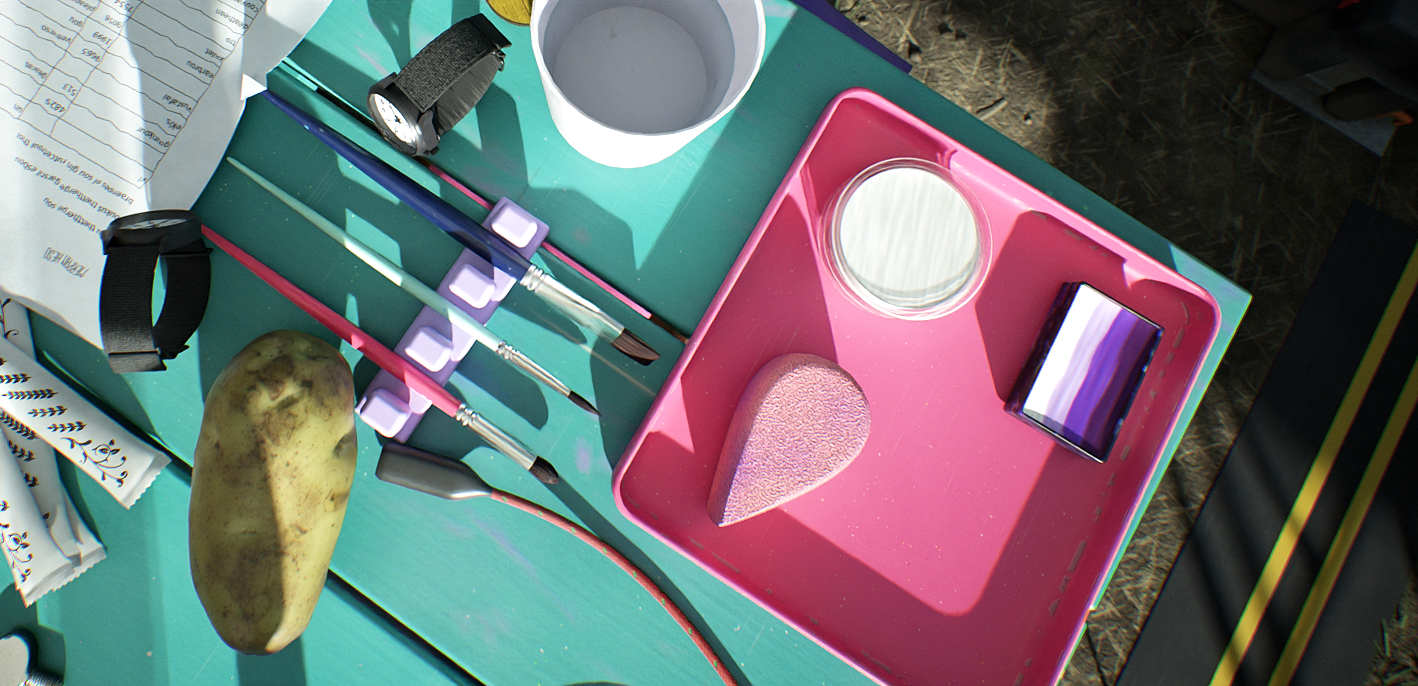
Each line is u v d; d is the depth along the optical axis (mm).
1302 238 1141
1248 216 1145
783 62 398
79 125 383
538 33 310
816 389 339
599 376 369
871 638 350
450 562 354
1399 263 1127
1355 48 1034
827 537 357
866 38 487
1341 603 1048
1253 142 1164
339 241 368
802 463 334
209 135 380
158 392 363
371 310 372
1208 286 383
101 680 342
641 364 370
